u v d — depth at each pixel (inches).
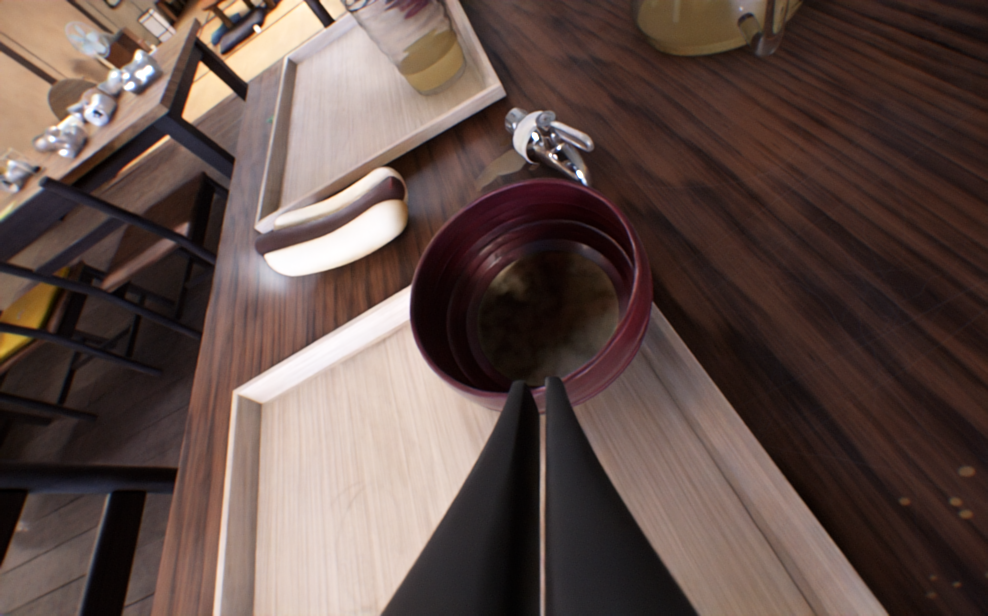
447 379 6.79
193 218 53.24
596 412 8.06
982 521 5.49
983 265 6.82
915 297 7.00
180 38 63.90
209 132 114.79
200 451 12.66
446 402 9.59
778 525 6.02
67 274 61.24
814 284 7.75
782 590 5.80
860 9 10.39
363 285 13.27
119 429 61.76
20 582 54.05
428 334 8.19
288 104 23.17
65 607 48.39
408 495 8.85
